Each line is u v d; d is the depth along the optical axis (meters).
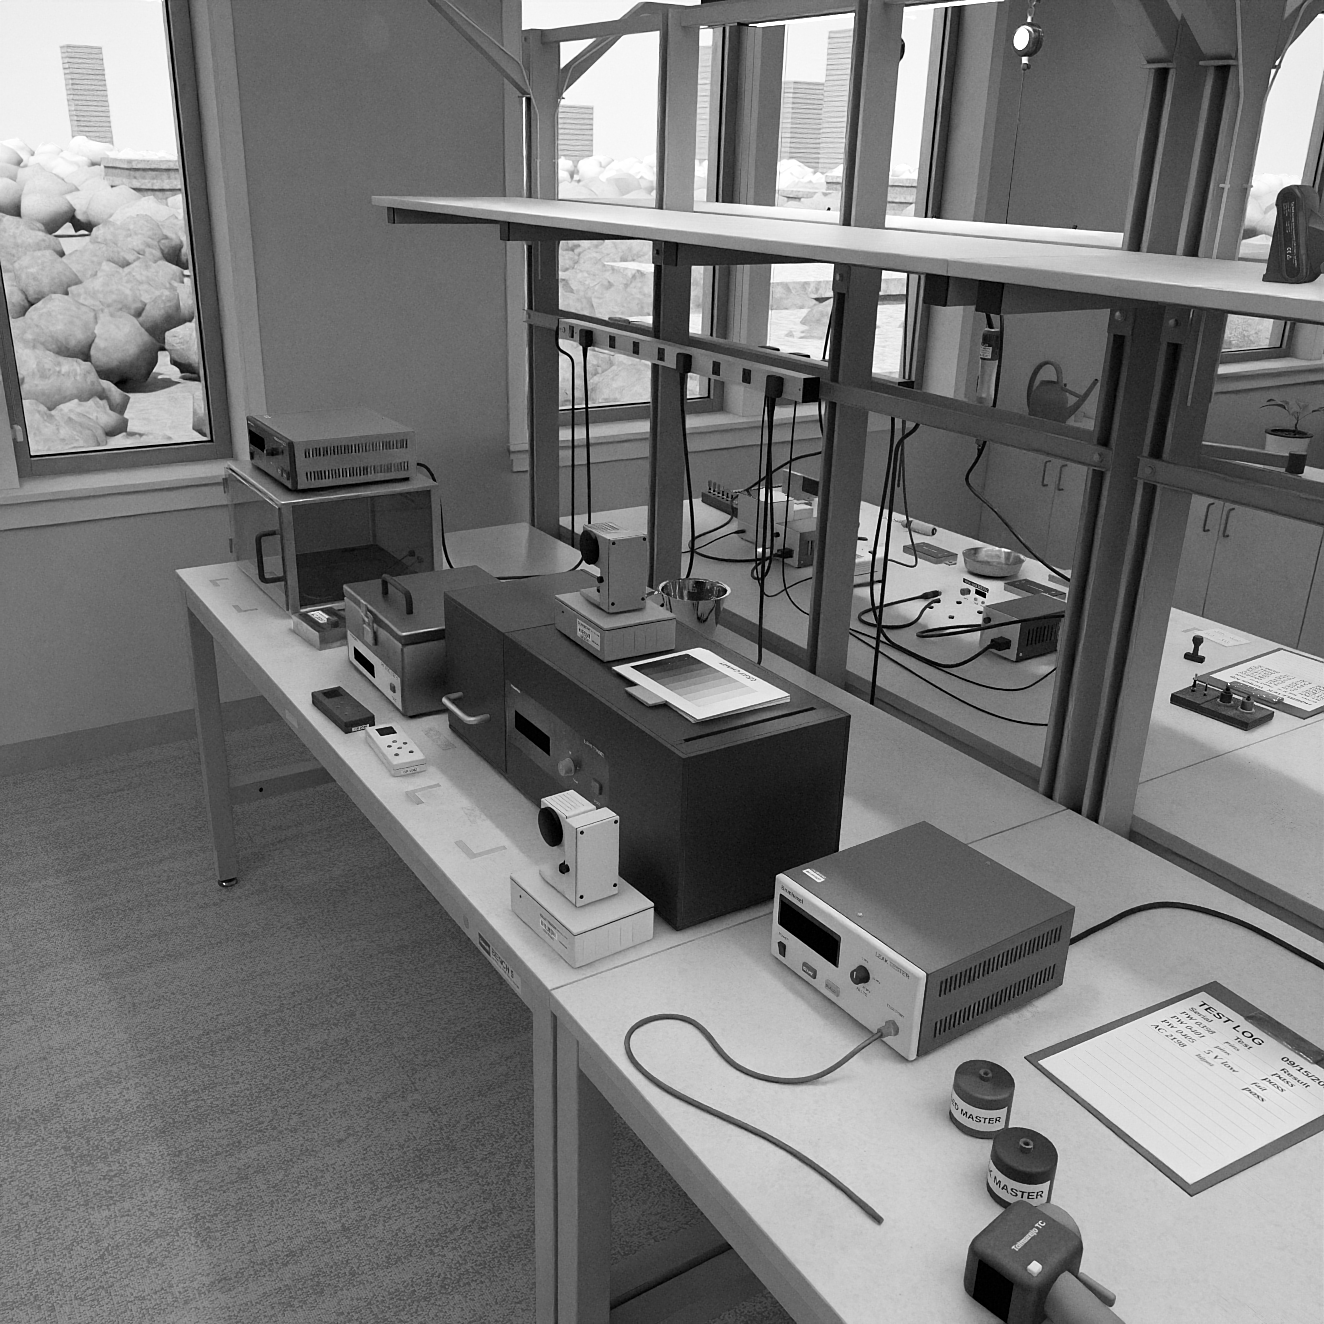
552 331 3.153
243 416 3.738
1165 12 1.537
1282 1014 1.475
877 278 2.171
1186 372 1.645
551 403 3.217
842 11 2.606
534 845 1.789
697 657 1.774
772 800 1.600
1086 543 1.848
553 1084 1.542
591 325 2.823
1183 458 1.702
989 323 2.535
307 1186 2.269
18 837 3.376
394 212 2.850
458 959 2.920
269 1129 2.398
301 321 3.734
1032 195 5.145
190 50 3.499
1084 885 1.729
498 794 1.929
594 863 1.533
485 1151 2.361
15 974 2.822
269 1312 2.022
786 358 2.450
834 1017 1.447
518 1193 2.268
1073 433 1.891
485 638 1.929
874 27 2.003
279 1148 2.354
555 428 3.246
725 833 1.574
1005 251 1.599
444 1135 2.396
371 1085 2.519
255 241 3.592
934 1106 1.315
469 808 1.885
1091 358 5.658
